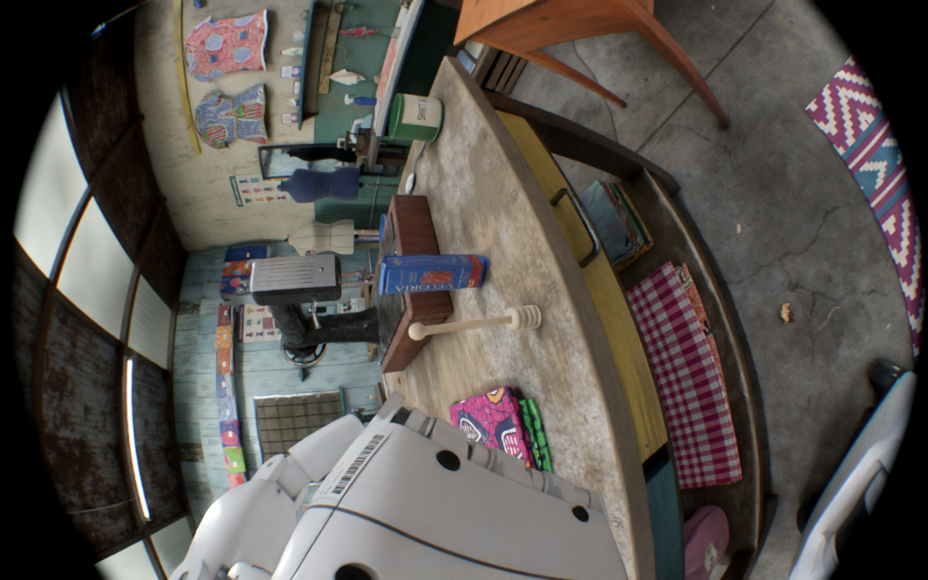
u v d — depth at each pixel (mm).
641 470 165
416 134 409
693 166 684
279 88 1326
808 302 370
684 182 732
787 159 359
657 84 703
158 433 1278
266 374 2224
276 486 56
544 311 235
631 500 151
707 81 515
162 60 546
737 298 607
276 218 2501
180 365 1830
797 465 310
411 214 453
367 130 1639
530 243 245
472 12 493
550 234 234
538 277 239
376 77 1487
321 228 2425
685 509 481
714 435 434
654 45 329
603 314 284
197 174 1567
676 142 719
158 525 669
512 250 270
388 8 1067
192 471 1454
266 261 378
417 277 282
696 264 531
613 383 190
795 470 311
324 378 2452
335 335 628
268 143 1704
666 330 585
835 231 257
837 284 270
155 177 1286
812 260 349
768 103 345
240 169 1785
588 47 925
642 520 145
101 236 705
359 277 469
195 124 1146
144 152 993
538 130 482
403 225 438
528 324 234
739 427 401
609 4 256
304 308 2651
